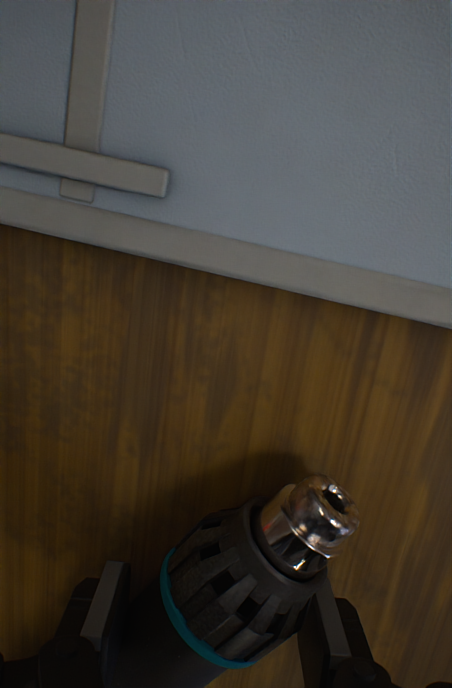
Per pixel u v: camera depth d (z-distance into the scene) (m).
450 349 0.159
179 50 0.121
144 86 0.124
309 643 0.167
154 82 0.124
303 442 0.176
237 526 0.160
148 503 0.192
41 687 0.130
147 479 0.189
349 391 0.168
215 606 0.154
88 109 0.127
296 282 0.132
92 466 0.190
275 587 0.153
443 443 0.169
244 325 0.165
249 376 0.171
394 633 0.196
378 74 0.117
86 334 0.174
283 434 0.176
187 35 0.120
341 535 0.152
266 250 0.131
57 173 0.129
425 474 0.173
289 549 0.152
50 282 0.170
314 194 0.126
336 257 0.130
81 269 0.167
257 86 0.121
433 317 0.130
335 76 0.118
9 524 0.205
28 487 0.198
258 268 0.132
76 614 0.161
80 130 0.128
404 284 0.129
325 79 0.119
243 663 0.163
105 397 0.181
